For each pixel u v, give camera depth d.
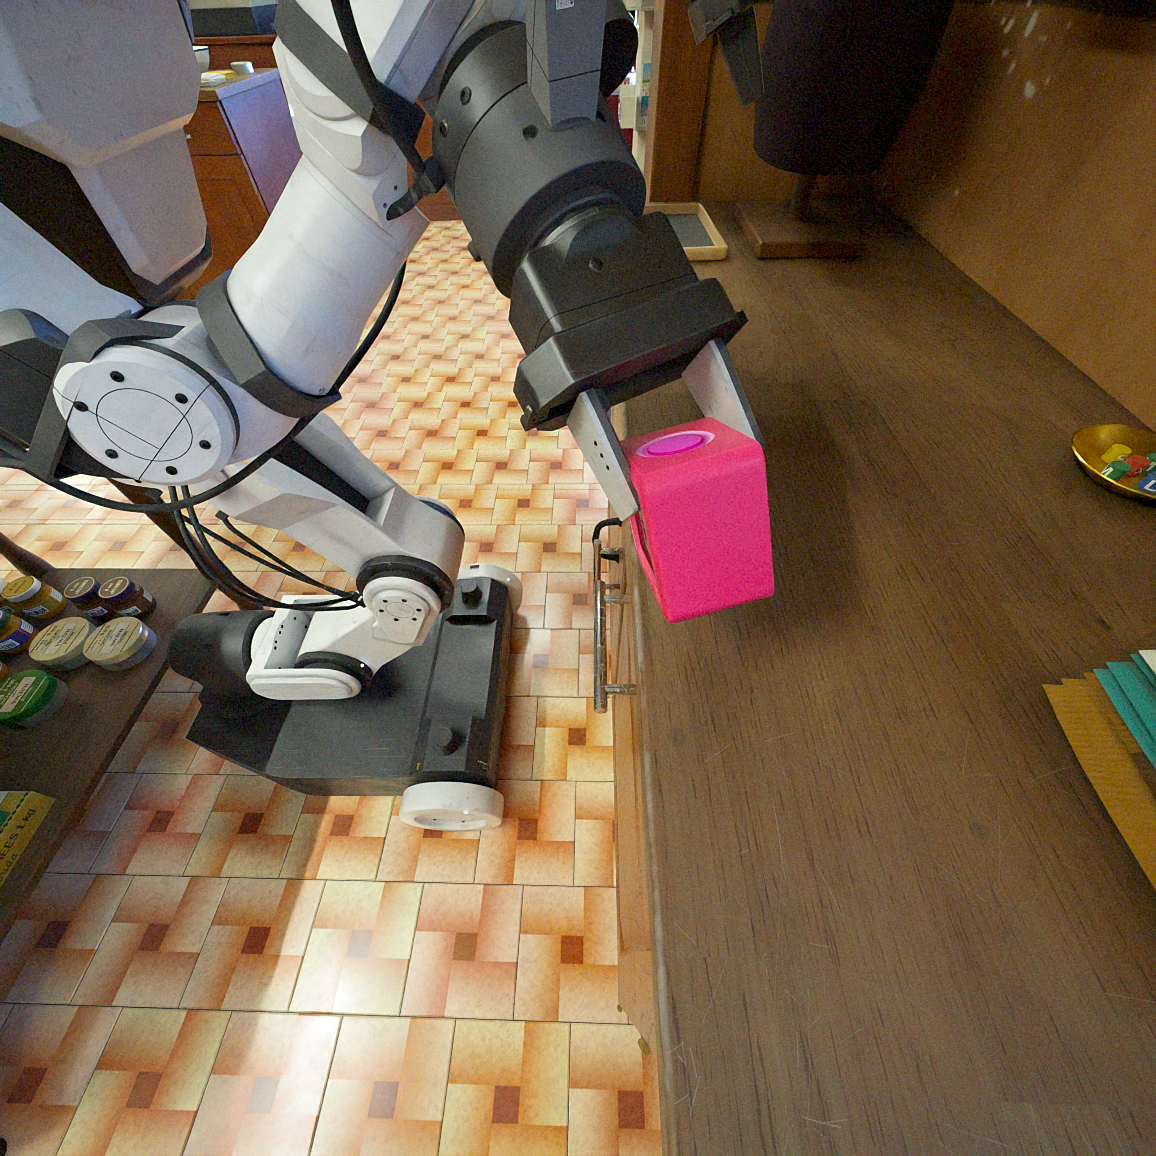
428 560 0.706
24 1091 0.805
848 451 0.437
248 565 1.510
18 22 0.279
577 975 0.881
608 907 0.943
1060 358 0.527
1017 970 0.213
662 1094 0.198
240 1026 0.848
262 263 0.267
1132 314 0.466
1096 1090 0.190
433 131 0.231
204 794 1.090
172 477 0.285
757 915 0.227
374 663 0.945
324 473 0.678
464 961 0.897
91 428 0.259
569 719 1.179
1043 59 0.559
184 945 0.921
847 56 0.535
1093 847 0.241
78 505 1.702
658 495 0.211
